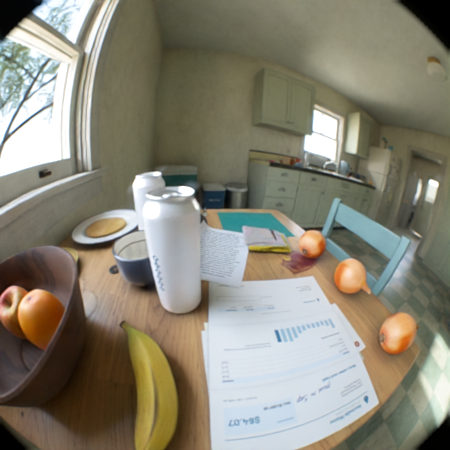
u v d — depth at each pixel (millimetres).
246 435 76
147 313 215
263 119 1668
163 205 150
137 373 113
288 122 1697
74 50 166
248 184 2275
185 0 369
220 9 524
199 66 1422
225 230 475
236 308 239
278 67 1534
